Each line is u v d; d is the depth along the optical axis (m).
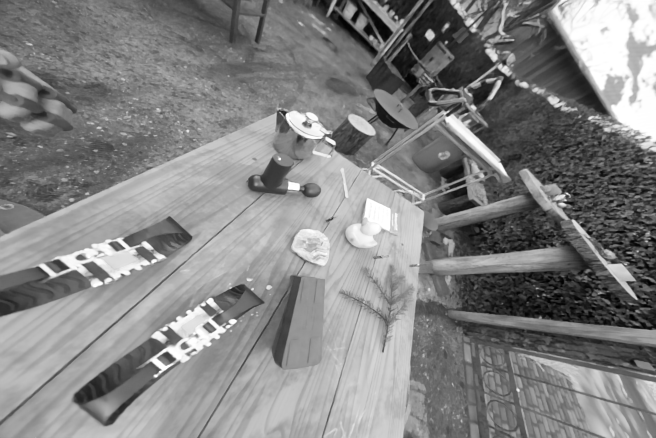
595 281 1.378
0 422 0.168
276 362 0.248
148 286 0.253
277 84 1.942
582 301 1.396
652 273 1.210
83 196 0.795
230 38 1.814
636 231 1.366
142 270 0.257
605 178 1.794
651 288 1.177
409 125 2.205
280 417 0.261
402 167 2.617
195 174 0.353
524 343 1.353
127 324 0.228
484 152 1.395
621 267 0.941
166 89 1.237
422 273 1.736
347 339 0.361
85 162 0.850
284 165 0.315
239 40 1.947
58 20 1.076
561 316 1.382
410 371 1.226
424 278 1.744
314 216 0.457
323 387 0.304
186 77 1.369
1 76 0.154
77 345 0.203
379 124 2.900
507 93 4.478
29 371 0.183
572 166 2.081
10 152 0.743
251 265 0.332
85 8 1.199
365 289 0.437
